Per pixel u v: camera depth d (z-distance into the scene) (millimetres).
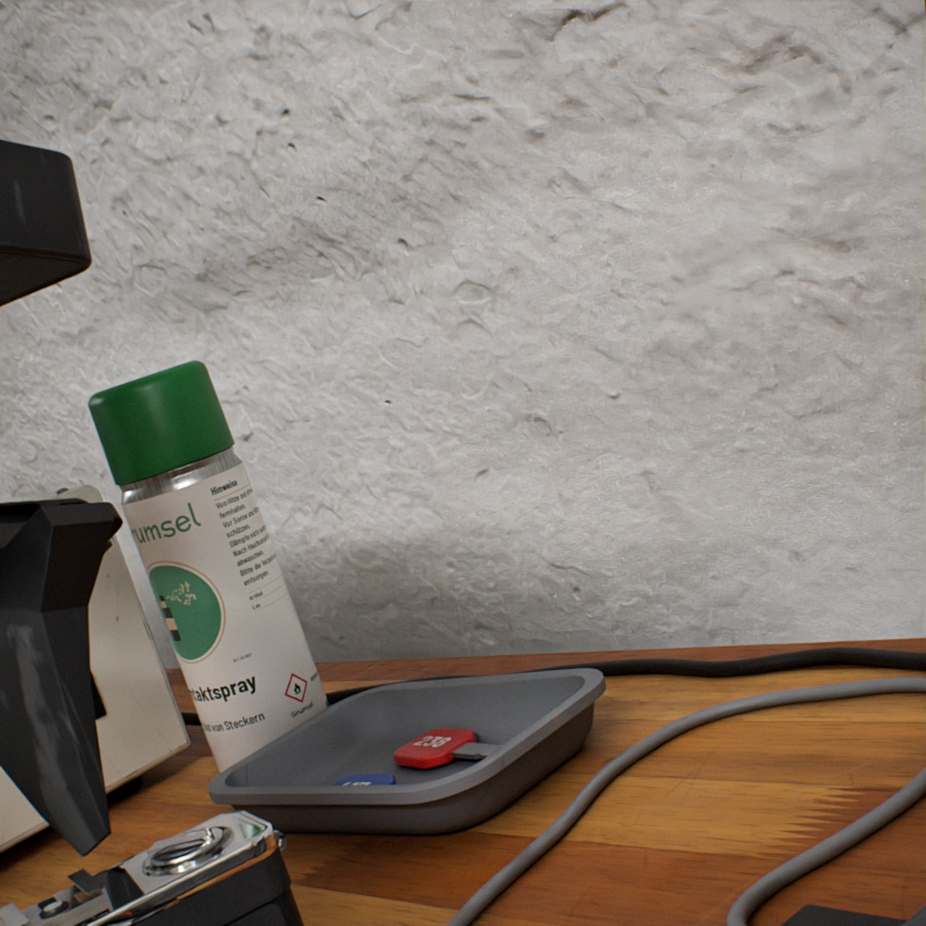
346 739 603
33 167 326
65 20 796
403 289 748
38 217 324
